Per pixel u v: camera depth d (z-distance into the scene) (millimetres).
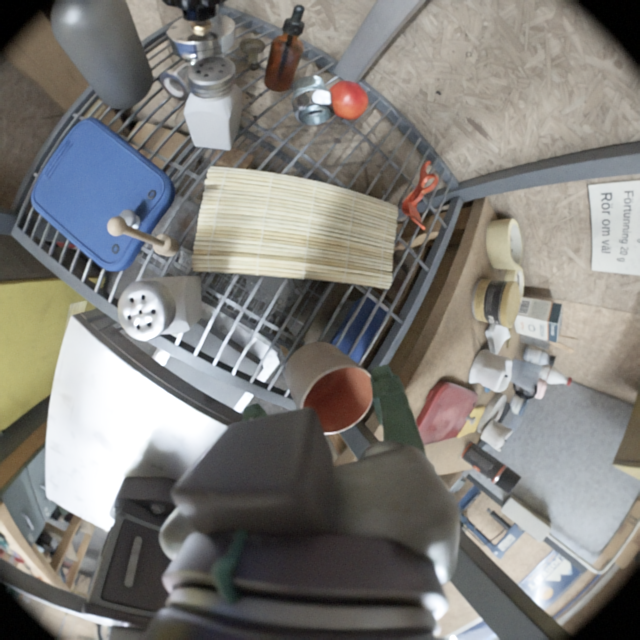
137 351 215
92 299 152
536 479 400
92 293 151
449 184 283
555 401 501
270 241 203
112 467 180
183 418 213
